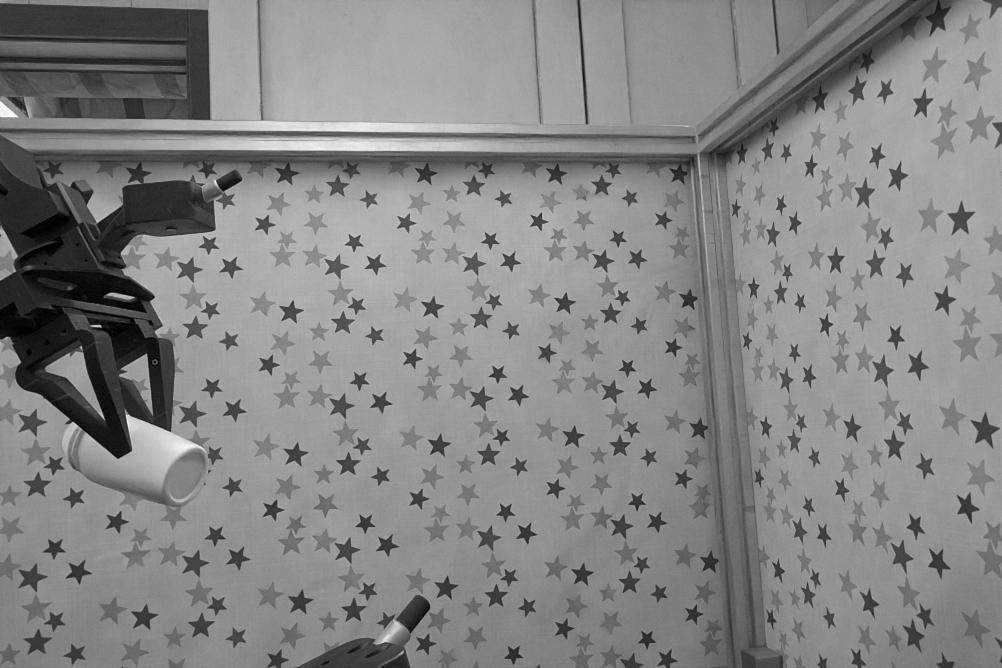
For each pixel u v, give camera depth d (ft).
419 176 3.420
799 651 3.100
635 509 3.441
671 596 3.430
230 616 3.100
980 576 2.175
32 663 2.958
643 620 3.397
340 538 3.205
